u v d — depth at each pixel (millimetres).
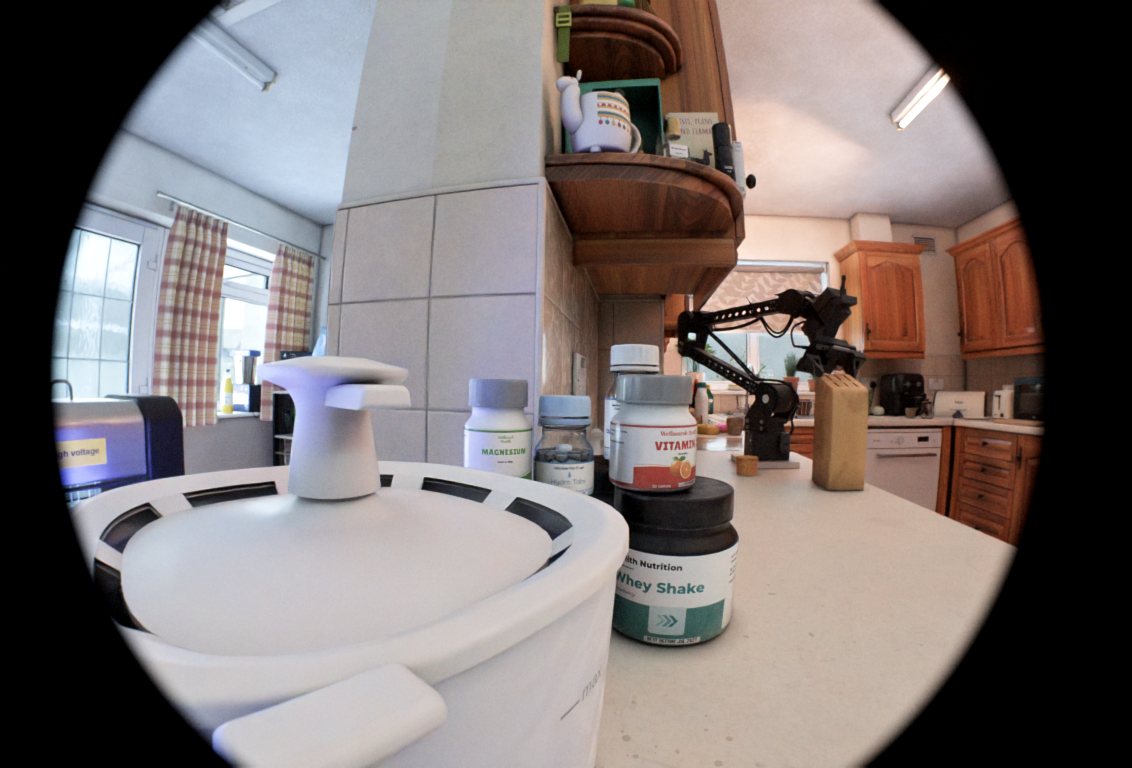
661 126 677
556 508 176
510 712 84
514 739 85
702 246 756
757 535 515
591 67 751
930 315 2805
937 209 2494
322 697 50
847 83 1486
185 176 2077
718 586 284
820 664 240
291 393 134
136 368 1996
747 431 1051
